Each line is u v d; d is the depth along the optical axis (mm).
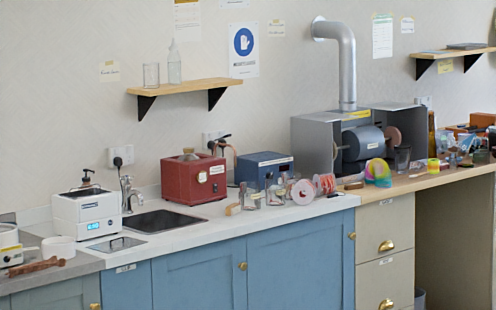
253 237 4180
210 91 4677
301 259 4386
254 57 4852
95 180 4355
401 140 5239
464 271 5425
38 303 3559
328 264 4499
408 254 4835
